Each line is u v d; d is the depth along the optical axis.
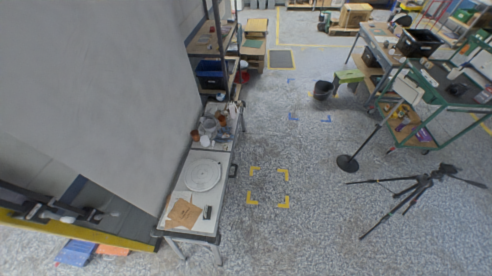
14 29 0.492
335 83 2.972
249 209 1.898
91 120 0.731
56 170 0.798
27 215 0.664
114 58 0.815
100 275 1.574
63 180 0.830
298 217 1.834
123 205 1.212
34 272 1.601
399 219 1.795
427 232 1.716
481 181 2.023
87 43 0.690
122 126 0.893
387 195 1.952
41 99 0.563
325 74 3.479
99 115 0.764
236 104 1.936
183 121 1.557
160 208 1.301
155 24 1.081
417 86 1.207
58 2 0.587
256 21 3.787
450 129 2.517
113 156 0.853
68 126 0.647
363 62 3.290
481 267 1.537
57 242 1.749
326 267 1.566
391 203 1.897
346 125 2.619
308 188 2.027
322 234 1.730
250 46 3.332
